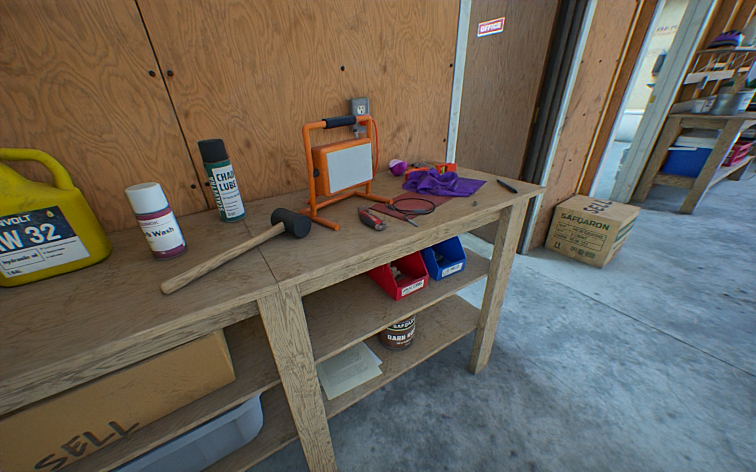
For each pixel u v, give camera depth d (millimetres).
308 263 584
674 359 1344
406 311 920
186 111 777
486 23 1888
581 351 1412
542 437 1085
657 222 2559
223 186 747
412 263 1055
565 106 1696
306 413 781
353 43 931
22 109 627
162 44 700
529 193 869
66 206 566
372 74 1006
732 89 2267
